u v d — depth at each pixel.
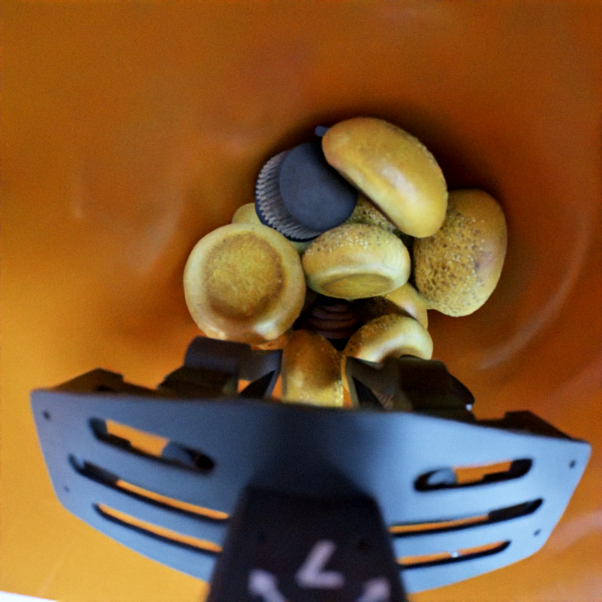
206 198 0.134
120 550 0.070
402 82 0.066
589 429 0.072
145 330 0.120
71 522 0.059
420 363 0.084
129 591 0.061
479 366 0.155
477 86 0.052
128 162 0.059
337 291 0.174
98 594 0.052
